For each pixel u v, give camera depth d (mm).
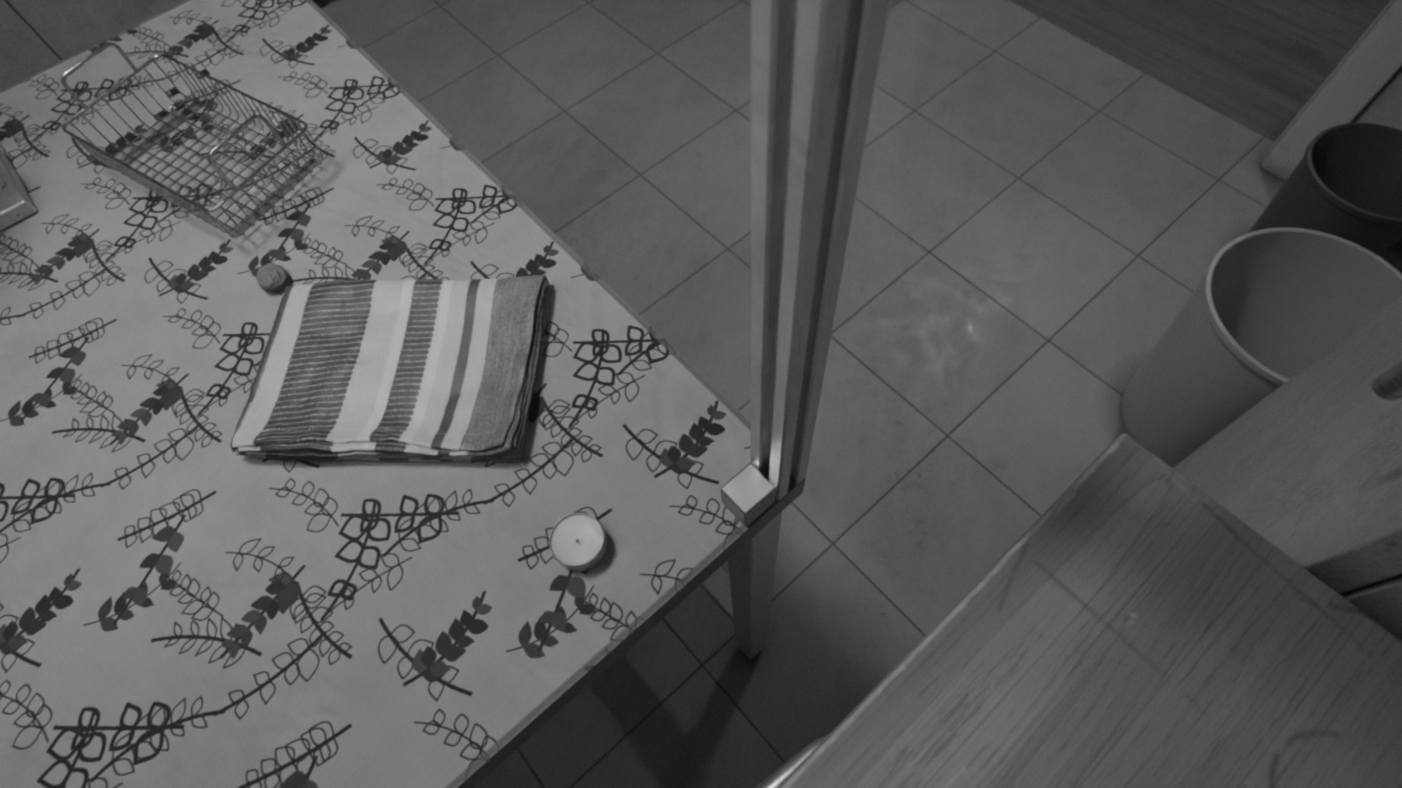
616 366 601
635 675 1200
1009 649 333
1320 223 1294
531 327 598
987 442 1353
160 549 550
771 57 229
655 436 569
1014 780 309
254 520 556
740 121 1779
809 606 1235
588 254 1615
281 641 512
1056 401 1383
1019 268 1529
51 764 484
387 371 600
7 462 593
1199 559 347
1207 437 1173
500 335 605
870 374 1434
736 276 1563
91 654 516
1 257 699
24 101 807
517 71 1917
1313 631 329
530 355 593
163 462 585
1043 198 1613
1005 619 339
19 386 628
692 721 1162
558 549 516
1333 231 1287
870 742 319
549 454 567
